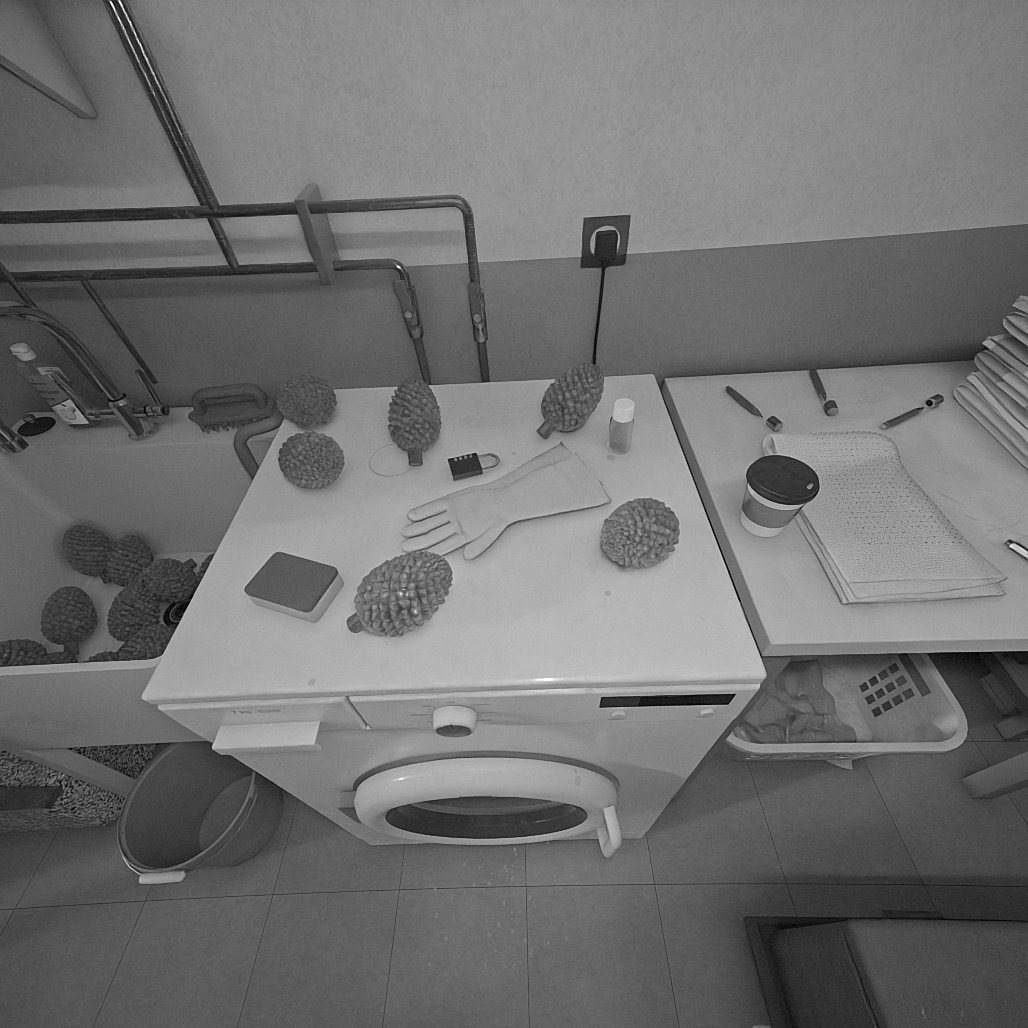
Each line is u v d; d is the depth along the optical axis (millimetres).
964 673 1478
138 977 1116
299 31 644
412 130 716
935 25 652
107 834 1303
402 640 567
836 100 702
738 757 1288
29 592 1029
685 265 858
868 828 1231
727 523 740
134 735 872
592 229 813
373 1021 1048
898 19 647
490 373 1008
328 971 1102
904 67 680
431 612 590
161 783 1191
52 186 767
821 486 752
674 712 587
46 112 704
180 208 727
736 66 673
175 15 635
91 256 840
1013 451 807
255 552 667
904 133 731
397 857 1232
